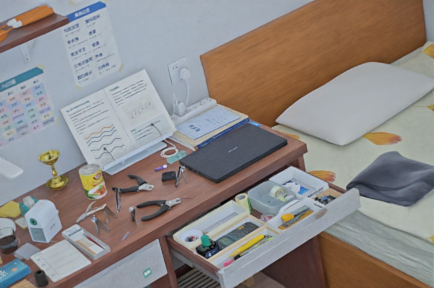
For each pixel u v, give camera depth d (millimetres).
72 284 3039
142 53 3694
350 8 4201
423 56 4310
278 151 3460
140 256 3177
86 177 3372
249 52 3935
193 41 3821
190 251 3158
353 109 3821
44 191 3531
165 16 3707
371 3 4268
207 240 3150
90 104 3538
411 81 3957
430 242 3202
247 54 3932
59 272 3055
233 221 3268
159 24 3702
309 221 3182
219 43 3901
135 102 3613
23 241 3263
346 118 3786
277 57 4033
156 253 3214
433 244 3194
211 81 3861
